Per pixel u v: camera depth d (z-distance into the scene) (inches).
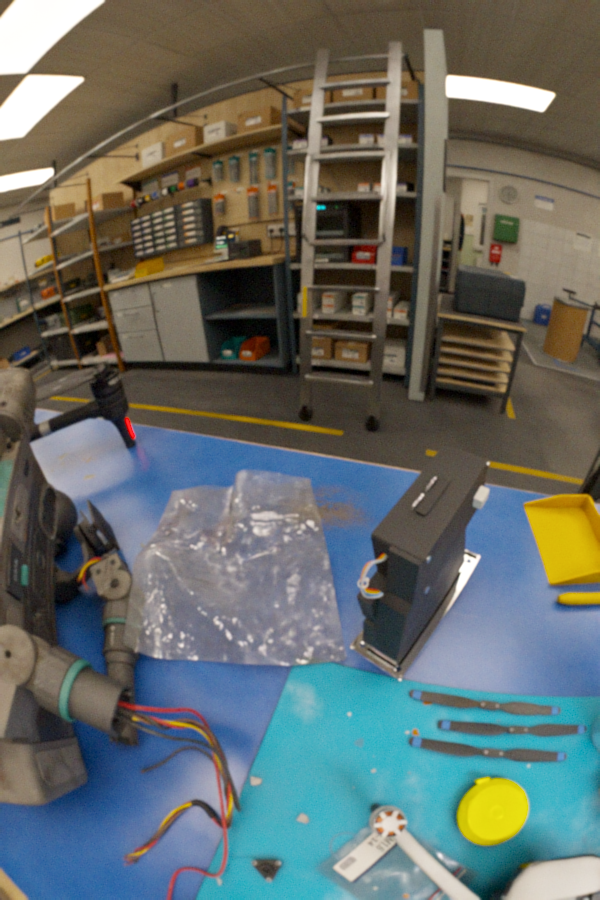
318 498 14.88
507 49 37.06
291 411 81.89
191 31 28.03
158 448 17.93
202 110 61.92
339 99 48.61
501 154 124.47
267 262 74.71
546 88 52.61
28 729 3.32
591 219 129.86
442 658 9.26
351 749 7.06
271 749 6.96
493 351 79.44
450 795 5.85
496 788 5.51
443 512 7.09
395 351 89.43
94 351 116.21
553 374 108.83
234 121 64.88
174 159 68.29
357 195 50.62
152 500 14.56
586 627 9.47
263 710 7.94
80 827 3.65
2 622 4.25
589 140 81.76
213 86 64.61
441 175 51.17
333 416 79.88
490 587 11.21
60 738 4.71
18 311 126.73
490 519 13.84
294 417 79.59
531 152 117.33
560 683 8.07
